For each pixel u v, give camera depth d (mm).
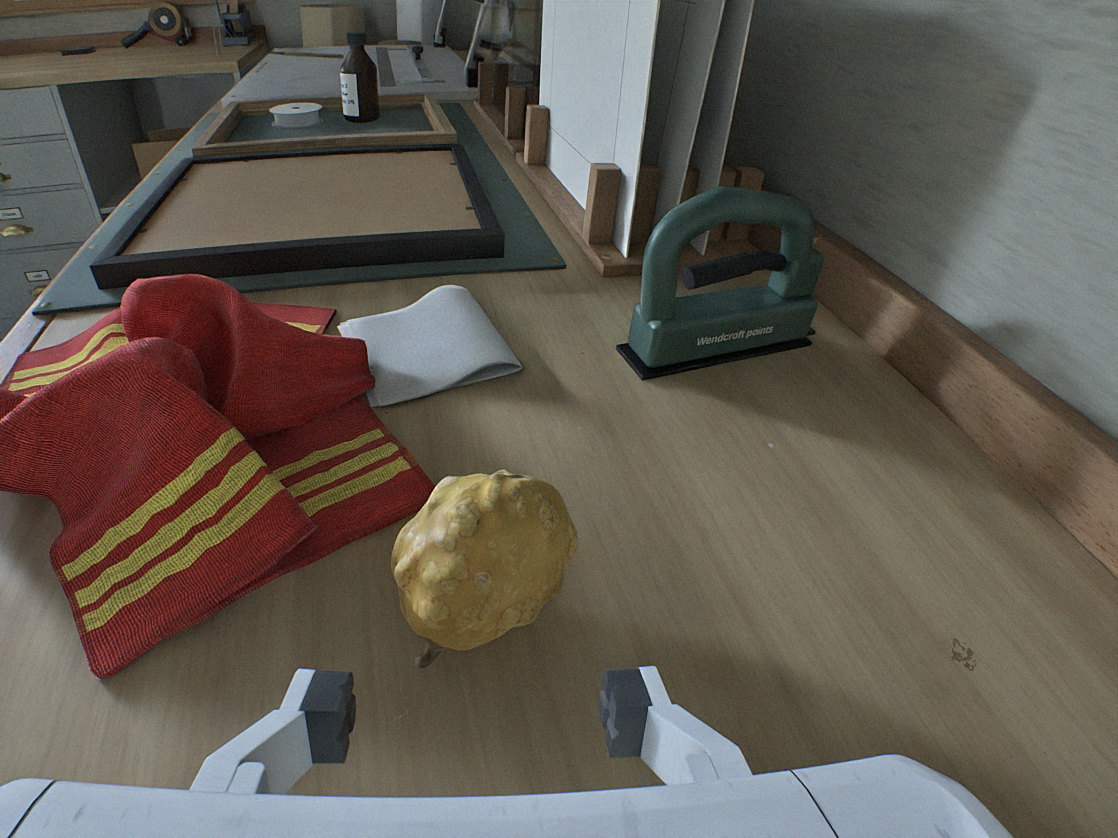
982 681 220
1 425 229
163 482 235
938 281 395
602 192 477
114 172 1704
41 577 224
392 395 338
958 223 371
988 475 325
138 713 187
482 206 523
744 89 587
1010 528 291
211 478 242
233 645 213
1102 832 172
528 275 476
